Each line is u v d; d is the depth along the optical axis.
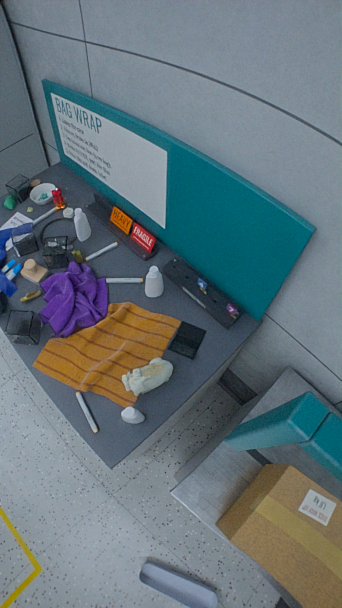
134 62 0.644
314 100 0.418
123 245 1.062
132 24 0.556
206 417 1.618
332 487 0.764
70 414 0.774
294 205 0.608
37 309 0.929
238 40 0.432
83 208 1.151
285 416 0.447
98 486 1.404
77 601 1.098
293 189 0.583
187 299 0.962
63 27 0.715
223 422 1.604
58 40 0.774
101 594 1.115
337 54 0.340
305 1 0.325
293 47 0.377
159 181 0.851
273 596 1.120
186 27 0.479
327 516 0.569
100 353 0.865
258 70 0.452
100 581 1.142
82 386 0.790
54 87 0.913
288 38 0.372
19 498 1.328
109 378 0.827
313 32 0.343
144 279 0.995
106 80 0.765
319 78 0.384
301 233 0.591
